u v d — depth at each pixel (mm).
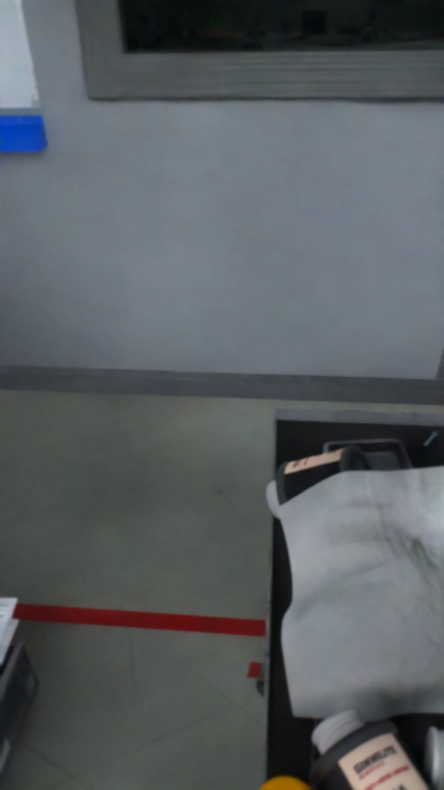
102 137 1870
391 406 2353
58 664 1529
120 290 2187
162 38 4633
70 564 1778
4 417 2351
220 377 2367
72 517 1927
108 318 2263
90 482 2052
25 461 2144
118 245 2082
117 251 2095
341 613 589
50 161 1929
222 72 1716
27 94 1804
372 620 584
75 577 1741
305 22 4817
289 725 591
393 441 889
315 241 2009
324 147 1829
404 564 617
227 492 2000
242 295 2154
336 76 1701
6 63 1758
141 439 2227
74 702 1450
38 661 1537
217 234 2025
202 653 1544
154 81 1751
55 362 2408
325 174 1876
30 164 1941
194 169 1903
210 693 1461
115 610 1650
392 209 1922
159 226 2027
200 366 2356
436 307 2114
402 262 2026
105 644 1570
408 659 598
